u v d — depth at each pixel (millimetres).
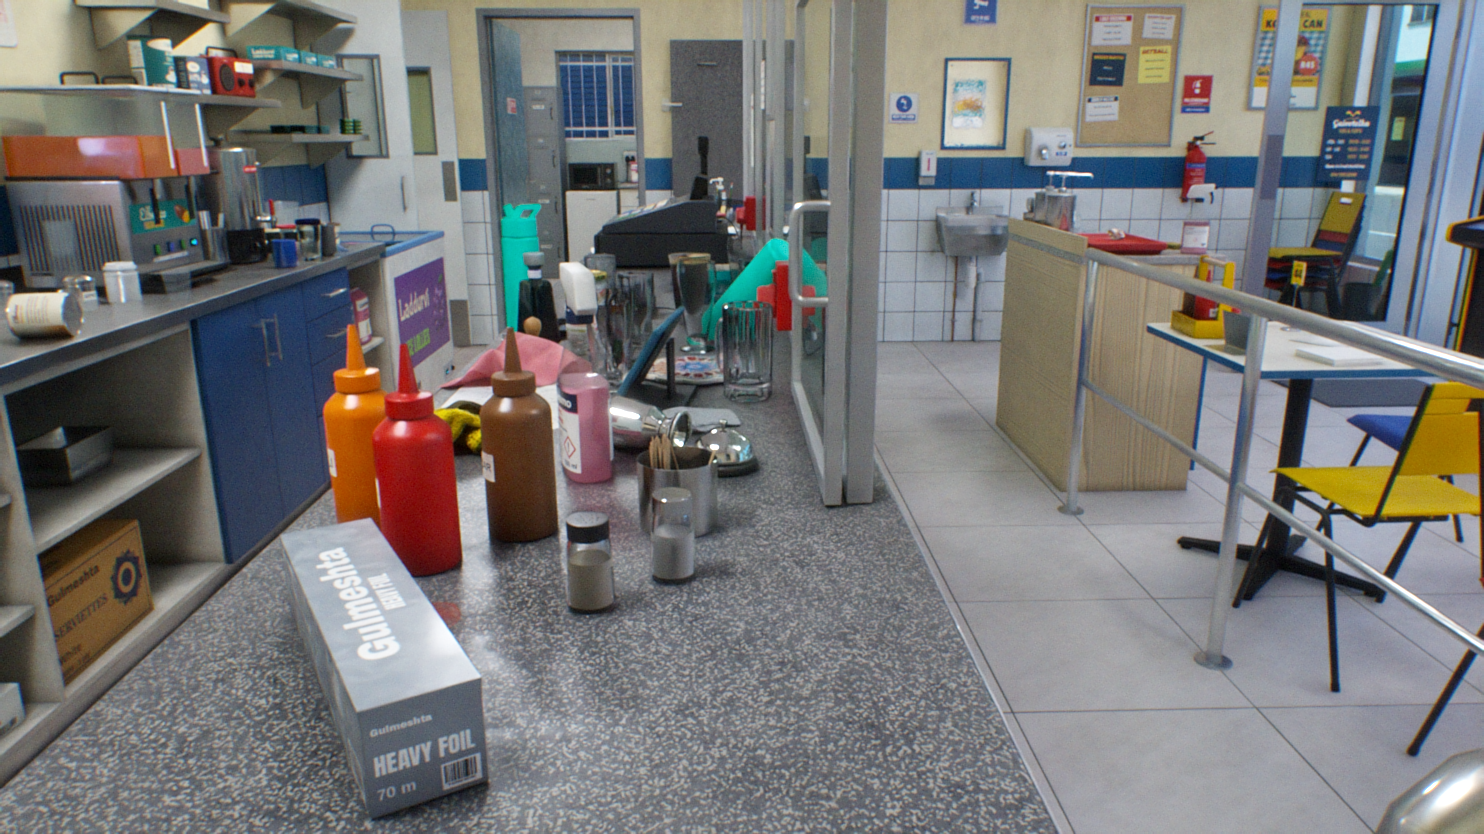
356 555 808
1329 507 3465
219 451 2959
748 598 901
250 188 3653
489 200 6486
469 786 639
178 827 604
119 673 2574
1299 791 2143
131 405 2887
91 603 2441
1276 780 2180
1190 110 6478
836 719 715
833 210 1030
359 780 627
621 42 9730
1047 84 6411
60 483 2594
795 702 736
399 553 939
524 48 9716
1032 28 6318
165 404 2890
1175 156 6558
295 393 3494
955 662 792
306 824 606
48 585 2281
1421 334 5870
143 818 612
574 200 9611
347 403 1008
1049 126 6481
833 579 940
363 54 5249
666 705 733
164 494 2962
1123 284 3728
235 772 657
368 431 1012
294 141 4352
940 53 6340
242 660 797
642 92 6339
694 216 3124
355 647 662
